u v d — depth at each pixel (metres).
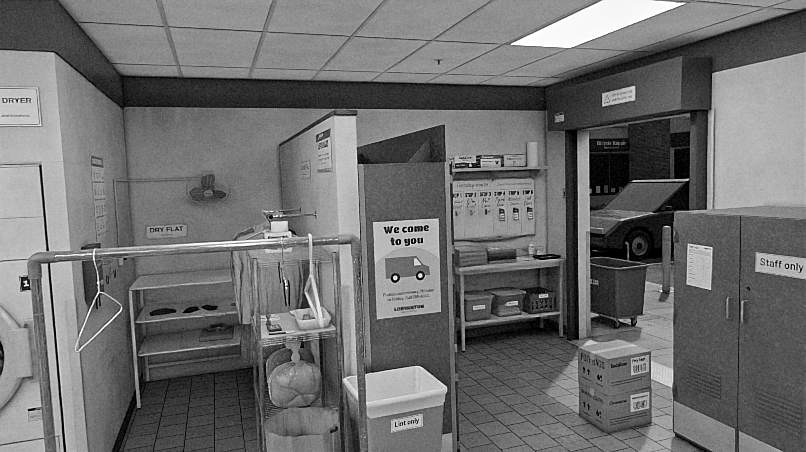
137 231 5.155
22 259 2.910
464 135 6.170
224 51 4.246
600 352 4.007
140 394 4.946
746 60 4.034
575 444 3.767
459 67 5.173
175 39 3.853
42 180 2.938
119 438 3.931
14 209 2.868
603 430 3.946
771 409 3.120
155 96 5.129
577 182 5.983
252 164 5.451
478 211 6.272
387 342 3.218
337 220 3.097
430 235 3.261
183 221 5.279
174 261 5.277
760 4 3.490
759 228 3.130
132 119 5.080
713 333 3.465
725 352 3.390
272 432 2.846
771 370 3.112
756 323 3.182
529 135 6.437
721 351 3.417
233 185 5.406
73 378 3.006
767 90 3.896
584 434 3.907
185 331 5.291
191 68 4.820
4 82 2.817
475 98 6.183
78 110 3.340
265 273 4.045
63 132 2.968
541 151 6.504
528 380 4.968
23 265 2.897
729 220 3.310
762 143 3.955
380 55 4.563
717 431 3.478
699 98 4.290
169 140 5.193
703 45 4.375
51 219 2.925
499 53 4.638
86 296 3.217
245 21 3.482
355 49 4.325
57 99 2.898
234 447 3.889
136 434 4.146
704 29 4.069
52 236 2.932
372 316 3.178
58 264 2.949
